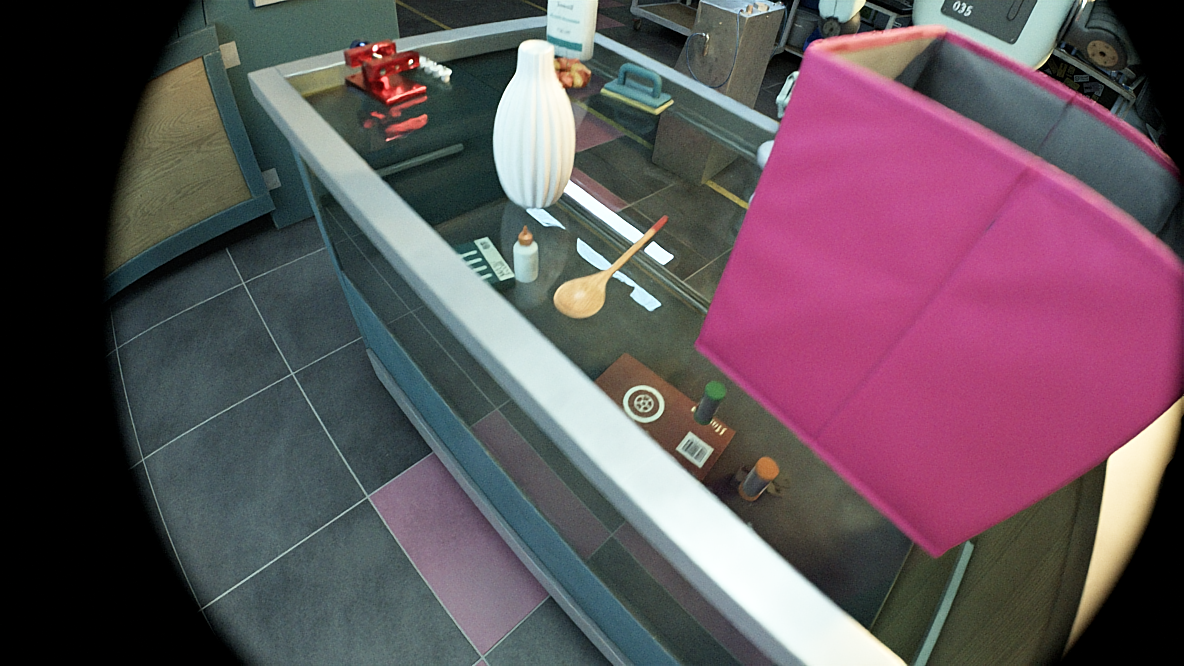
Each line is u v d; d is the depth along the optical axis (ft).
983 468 0.950
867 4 11.098
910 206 0.835
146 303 4.613
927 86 1.456
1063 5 2.152
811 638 0.974
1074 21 2.137
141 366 4.100
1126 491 1.352
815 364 1.178
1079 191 0.631
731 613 1.064
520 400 1.374
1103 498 1.327
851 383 1.122
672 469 1.206
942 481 1.035
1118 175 1.166
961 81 1.375
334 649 3.007
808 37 12.670
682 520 1.120
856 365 1.088
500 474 2.642
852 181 0.893
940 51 1.379
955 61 1.360
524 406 1.374
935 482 1.050
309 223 5.943
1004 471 0.916
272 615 3.041
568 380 1.339
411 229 1.659
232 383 4.247
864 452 1.179
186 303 4.743
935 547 1.124
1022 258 0.733
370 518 3.712
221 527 3.362
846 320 1.045
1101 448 0.748
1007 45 2.428
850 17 2.319
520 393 1.344
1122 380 0.684
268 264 5.350
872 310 0.989
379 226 1.643
